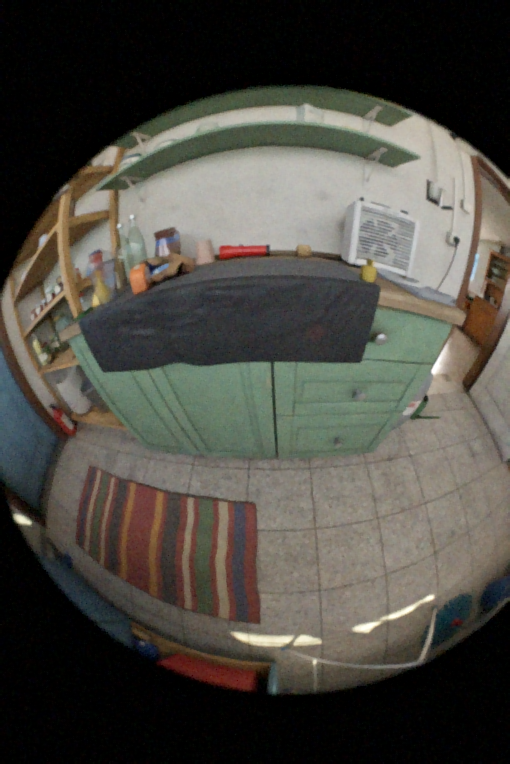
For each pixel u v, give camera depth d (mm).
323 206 471
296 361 404
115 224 329
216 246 569
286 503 746
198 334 336
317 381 497
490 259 1334
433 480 774
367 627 265
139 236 444
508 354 750
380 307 341
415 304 305
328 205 466
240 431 652
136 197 288
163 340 348
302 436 688
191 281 287
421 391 744
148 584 336
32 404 396
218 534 611
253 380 478
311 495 775
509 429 719
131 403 531
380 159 243
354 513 705
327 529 659
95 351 324
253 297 298
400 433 1011
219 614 324
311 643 231
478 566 289
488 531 428
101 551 344
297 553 583
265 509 722
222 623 291
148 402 529
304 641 243
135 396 506
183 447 760
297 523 681
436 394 1259
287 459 904
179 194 360
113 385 463
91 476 635
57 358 515
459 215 340
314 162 320
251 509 710
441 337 385
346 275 330
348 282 285
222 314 316
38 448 413
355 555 561
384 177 327
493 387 943
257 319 329
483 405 1058
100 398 820
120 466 753
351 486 801
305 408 566
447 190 259
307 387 506
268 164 326
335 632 272
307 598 426
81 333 281
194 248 558
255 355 389
